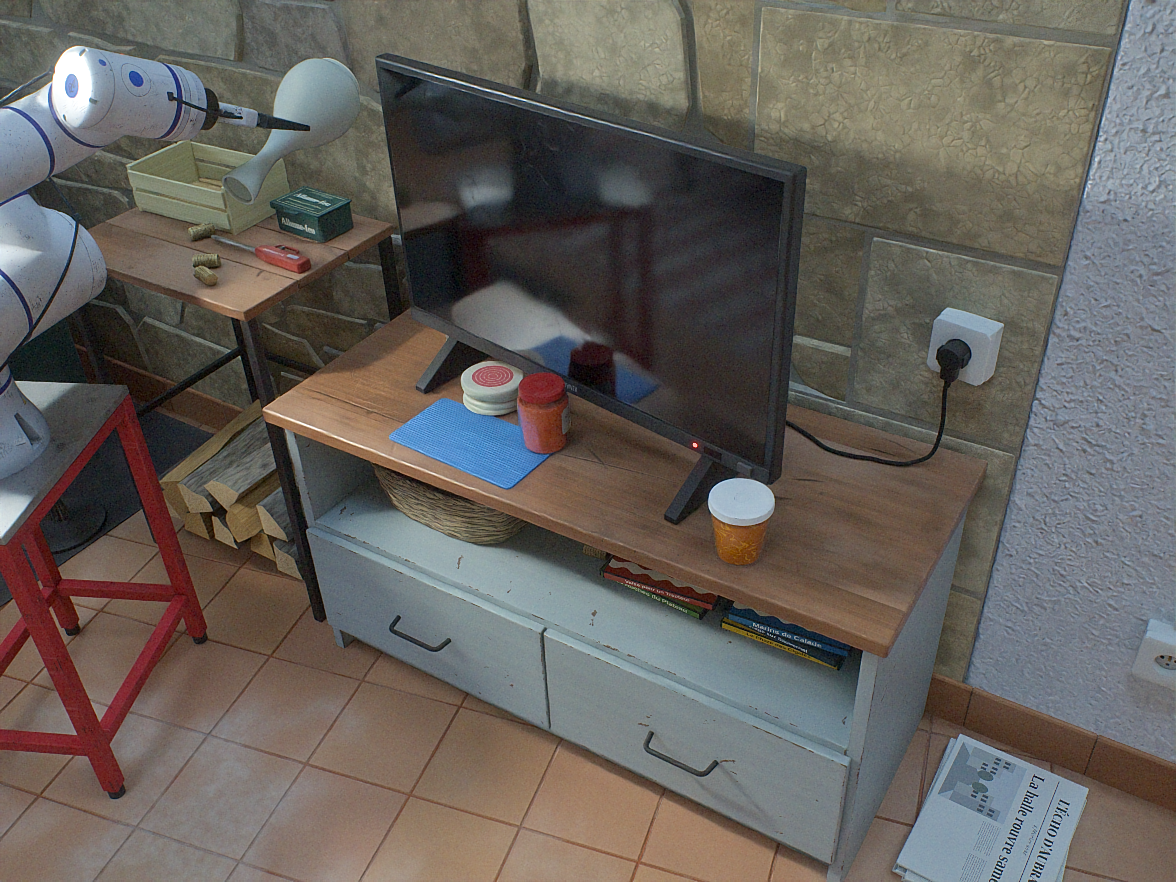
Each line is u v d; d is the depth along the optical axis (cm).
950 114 140.6
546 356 168.6
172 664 212.1
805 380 174.4
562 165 147.0
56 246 168.8
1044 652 176.8
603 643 168.7
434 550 187.3
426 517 188.8
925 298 155.8
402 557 186.2
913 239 152.3
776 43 148.0
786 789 160.2
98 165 246.1
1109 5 124.9
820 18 143.1
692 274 140.3
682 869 173.2
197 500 220.8
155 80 144.2
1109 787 182.4
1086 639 171.2
